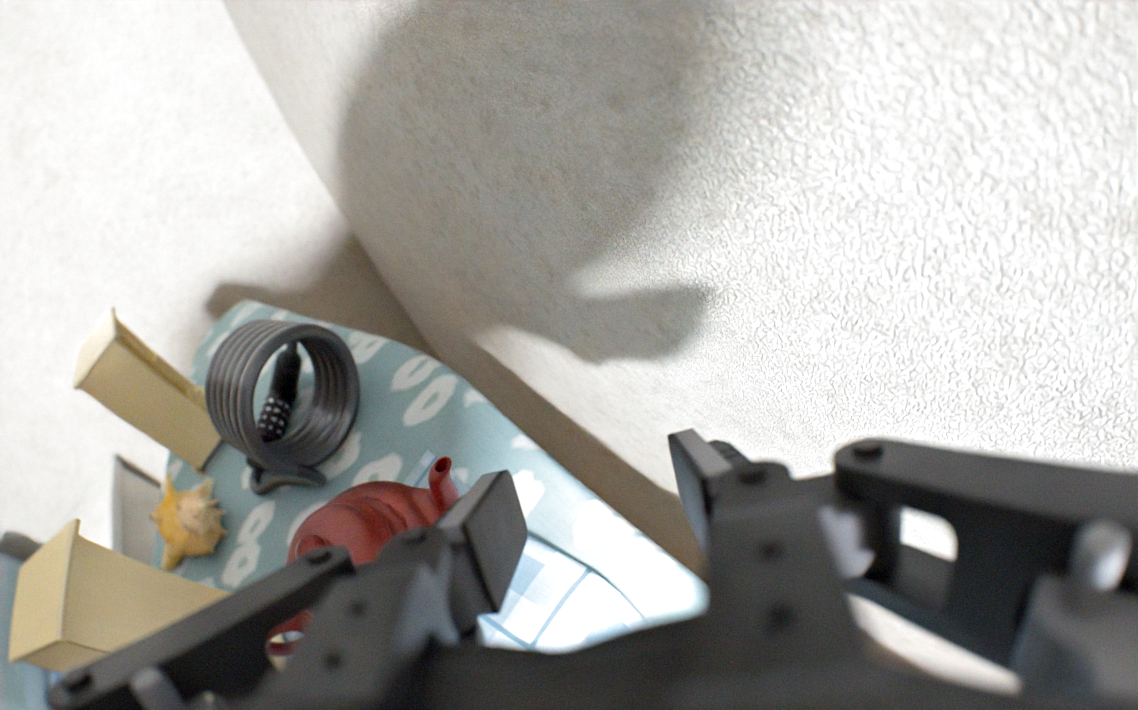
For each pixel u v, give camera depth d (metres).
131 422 0.210
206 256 0.463
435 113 0.158
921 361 0.071
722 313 0.119
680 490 0.097
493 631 0.172
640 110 0.088
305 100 0.302
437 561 0.054
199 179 0.405
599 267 0.154
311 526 0.149
